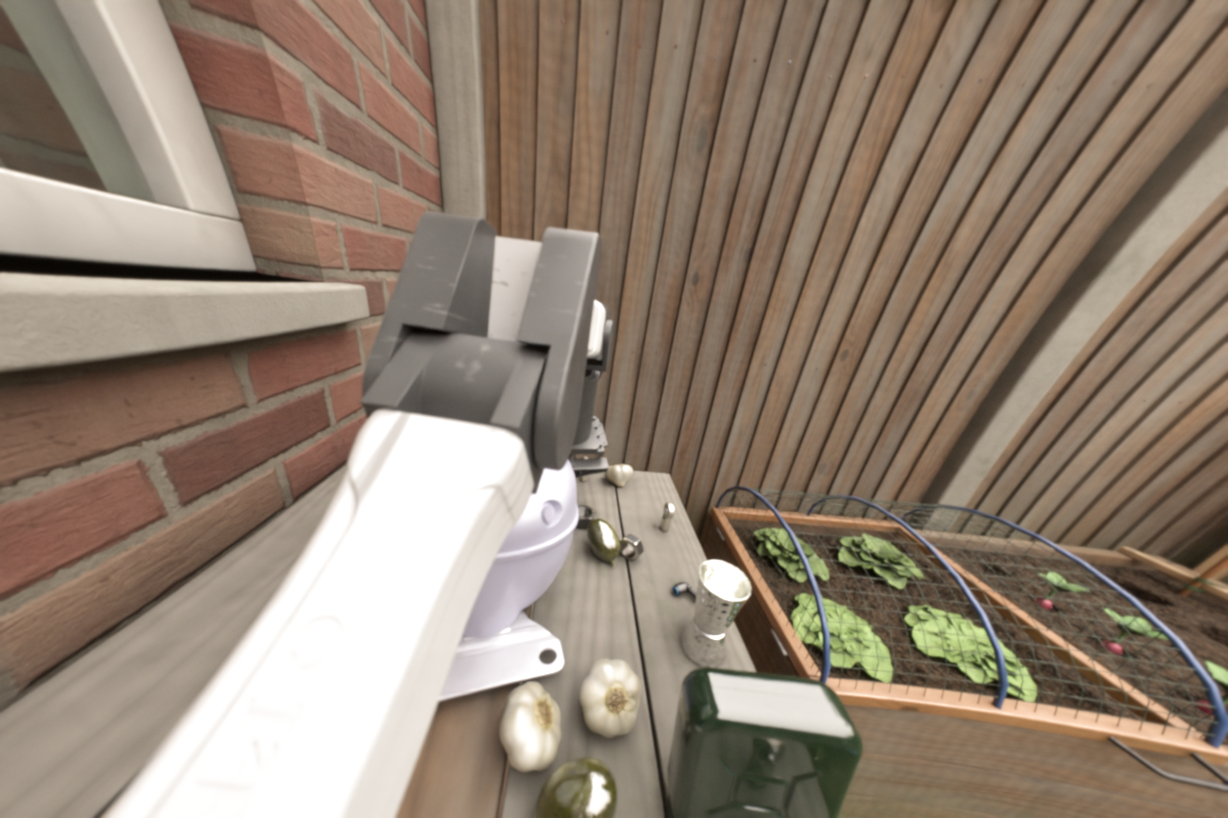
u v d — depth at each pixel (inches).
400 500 4.92
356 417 24.98
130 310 11.62
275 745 3.57
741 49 33.85
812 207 39.04
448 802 9.69
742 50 33.89
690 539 20.29
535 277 6.71
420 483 5.08
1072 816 35.09
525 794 9.94
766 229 39.55
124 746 10.50
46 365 10.31
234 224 19.29
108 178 17.12
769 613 35.13
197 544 15.54
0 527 11.04
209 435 15.43
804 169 37.81
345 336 23.07
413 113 29.82
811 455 51.61
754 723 7.57
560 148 36.06
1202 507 56.82
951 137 37.52
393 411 5.78
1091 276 42.66
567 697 12.10
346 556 4.49
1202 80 37.63
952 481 52.53
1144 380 48.81
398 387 5.92
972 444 50.53
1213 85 37.97
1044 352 45.29
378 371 6.30
